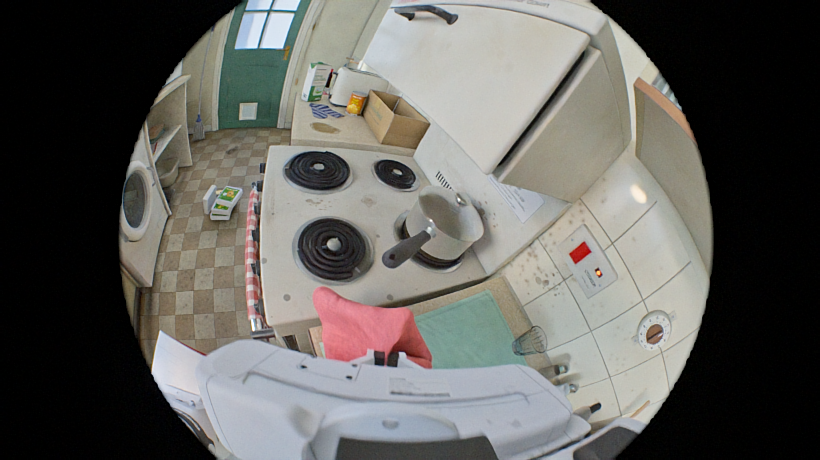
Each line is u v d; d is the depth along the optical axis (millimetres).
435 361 356
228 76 1155
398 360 148
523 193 477
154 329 468
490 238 573
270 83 1536
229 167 1389
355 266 412
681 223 190
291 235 400
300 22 1101
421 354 252
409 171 721
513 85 149
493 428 60
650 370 210
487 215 575
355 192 564
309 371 92
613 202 329
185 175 1083
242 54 1056
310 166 548
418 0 227
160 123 638
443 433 58
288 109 1909
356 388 87
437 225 439
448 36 197
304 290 348
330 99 843
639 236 282
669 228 216
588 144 212
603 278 333
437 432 58
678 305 185
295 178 480
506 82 154
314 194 495
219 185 1246
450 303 457
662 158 148
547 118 153
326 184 512
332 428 53
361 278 418
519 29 122
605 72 106
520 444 53
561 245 417
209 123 1417
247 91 1449
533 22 106
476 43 167
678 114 60
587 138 199
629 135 237
